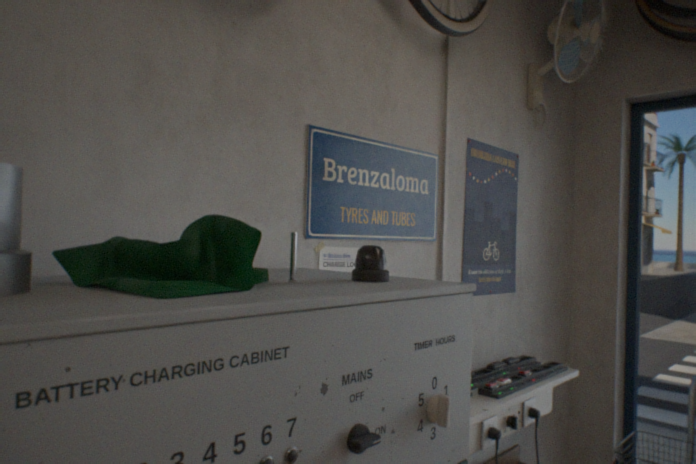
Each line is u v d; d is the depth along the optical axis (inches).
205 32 45.03
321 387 27.87
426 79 68.51
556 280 100.20
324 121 55.38
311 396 27.36
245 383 24.34
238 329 24.01
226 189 46.82
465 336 38.32
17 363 17.62
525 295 90.66
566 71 86.67
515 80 86.61
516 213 87.56
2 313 19.56
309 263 54.18
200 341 22.60
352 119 58.48
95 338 19.44
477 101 77.94
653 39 96.47
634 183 102.80
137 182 40.96
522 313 89.94
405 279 41.10
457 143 74.17
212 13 45.49
